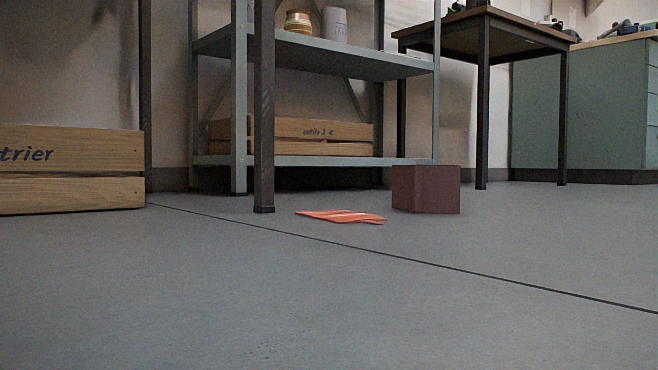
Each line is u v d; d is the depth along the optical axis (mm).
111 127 1485
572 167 2598
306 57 1651
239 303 320
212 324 278
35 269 417
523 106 2815
